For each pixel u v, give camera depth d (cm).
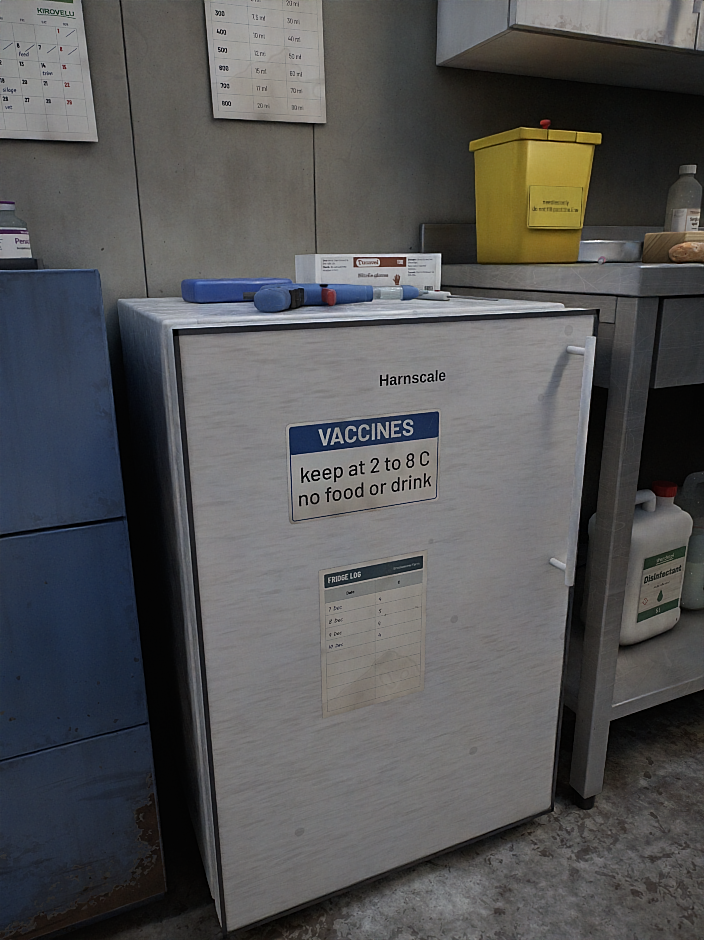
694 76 142.4
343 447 79.6
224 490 75.3
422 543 87.8
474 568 92.4
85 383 75.2
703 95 159.2
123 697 86.7
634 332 93.6
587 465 175.4
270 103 121.8
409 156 135.2
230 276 127.5
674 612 133.8
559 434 92.2
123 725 87.7
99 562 81.0
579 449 88.9
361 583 85.6
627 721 140.0
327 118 127.1
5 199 110.3
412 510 85.9
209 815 88.7
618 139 153.5
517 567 95.4
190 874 106.0
